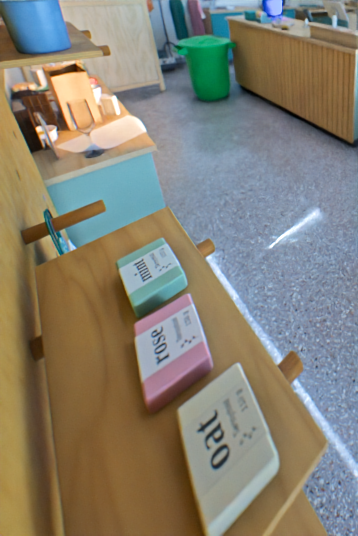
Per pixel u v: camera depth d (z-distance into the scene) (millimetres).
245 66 3681
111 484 246
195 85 3446
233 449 248
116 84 3402
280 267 1597
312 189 2183
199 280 409
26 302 384
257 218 1905
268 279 1532
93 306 373
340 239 1782
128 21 3319
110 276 409
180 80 4157
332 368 1198
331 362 1216
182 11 4280
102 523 229
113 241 461
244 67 3706
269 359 329
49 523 242
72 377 308
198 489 228
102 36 3190
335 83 2615
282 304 1420
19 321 338
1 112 704
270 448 250
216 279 412
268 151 2617
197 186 2159
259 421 264
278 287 1495
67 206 1049
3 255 366
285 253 1677
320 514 873
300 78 2953
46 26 542
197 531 227
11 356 286
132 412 286
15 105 1465
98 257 435
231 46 3599
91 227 1122
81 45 615
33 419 282
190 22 4833
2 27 744
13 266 387
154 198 1265
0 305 305
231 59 5032
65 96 1226
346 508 885
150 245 426
